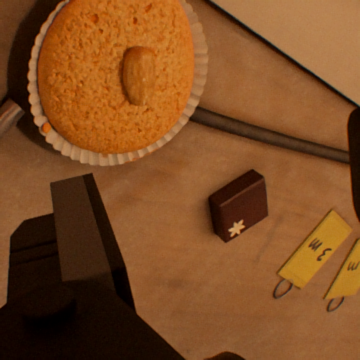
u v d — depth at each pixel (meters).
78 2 0.205
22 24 0.215
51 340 0.051
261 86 0.297
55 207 0.083
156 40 0.221
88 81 0.218
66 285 0.059
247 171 0.327
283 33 0.277
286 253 0.393
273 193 0.350
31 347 0.051
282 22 0.273
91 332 0.051
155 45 0.222
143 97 0.224
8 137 0.237
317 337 0.486
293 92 0.312
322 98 0.328
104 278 0.063
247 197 0.321
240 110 0.298
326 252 0.417
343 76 0.317
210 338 0.399
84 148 0.237
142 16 0.214
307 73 0.310
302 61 0.294
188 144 0.292
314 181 0.366
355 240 0.433
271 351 0.456
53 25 0.208
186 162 0.298
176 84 0.235
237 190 0.318
